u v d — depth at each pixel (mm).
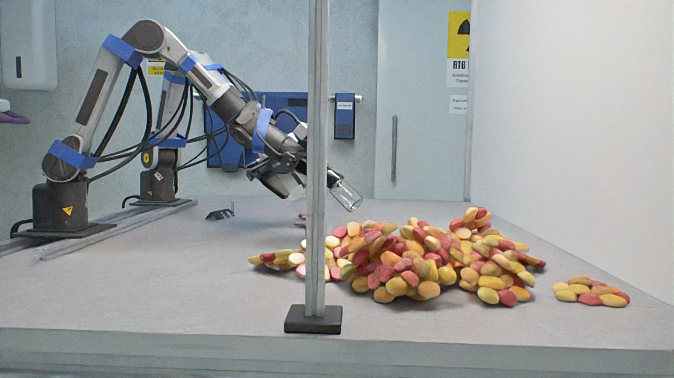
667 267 636
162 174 1356
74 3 2754
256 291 655
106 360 525
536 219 1104
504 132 1361
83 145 912
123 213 1241
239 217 1293
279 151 967
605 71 809
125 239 980
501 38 1411
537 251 941
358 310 588
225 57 2749
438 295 653
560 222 973
